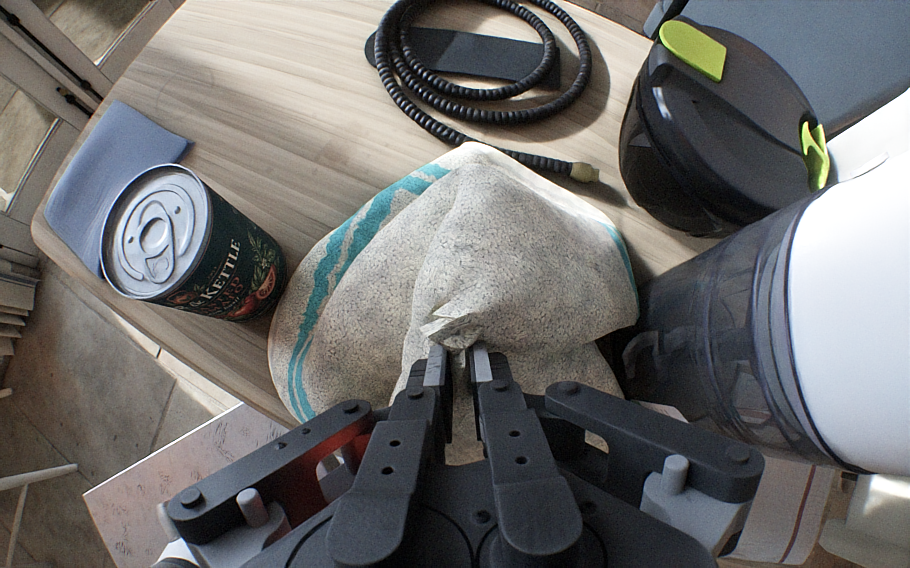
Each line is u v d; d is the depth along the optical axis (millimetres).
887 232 64
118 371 924
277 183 256
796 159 173
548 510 51
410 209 178
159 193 149
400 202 237
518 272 144
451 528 59
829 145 215
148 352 946
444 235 148
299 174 258
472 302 135
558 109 273
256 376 229
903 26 369
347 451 97
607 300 173
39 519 778
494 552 52
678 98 179
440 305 145
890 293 62
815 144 179
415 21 294
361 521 52
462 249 144
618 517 56
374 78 279
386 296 169
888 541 272
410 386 123
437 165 243
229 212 170
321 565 51
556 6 296
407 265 169
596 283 172
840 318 77
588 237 188
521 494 55
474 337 140
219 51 279
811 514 221
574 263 168
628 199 271
